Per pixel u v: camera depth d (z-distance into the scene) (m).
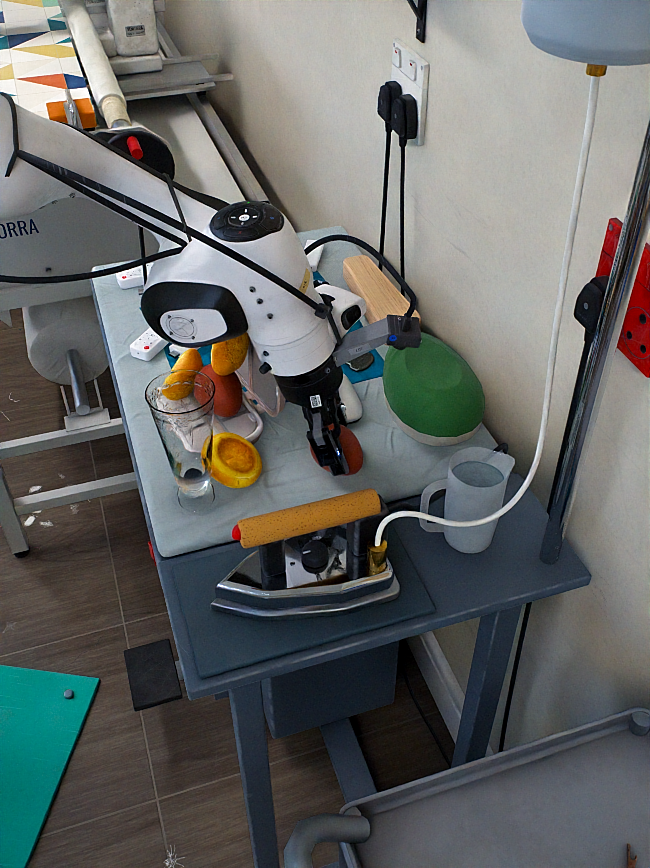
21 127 0.772
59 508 2.239
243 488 1.063
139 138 1.511
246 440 1.072
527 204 1.043
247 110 2.373
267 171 2.303
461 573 0.978
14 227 1.591
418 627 0.926
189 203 0.917
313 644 0.901
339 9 1.516
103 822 1.632
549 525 0.951
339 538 0.953
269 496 1.052
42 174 0.790
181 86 2.329
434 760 1.723
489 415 1.281
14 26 2.262
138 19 2.219
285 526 0.866
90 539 2.160
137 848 1.596
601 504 1.030
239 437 1.068
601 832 0.867
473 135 1.138
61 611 1.996
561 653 1.223
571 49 0.550
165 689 1.669
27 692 1.825
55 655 1.907
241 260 0.728
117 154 0.880
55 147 0.800
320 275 1.431
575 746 0.936
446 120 1.205
